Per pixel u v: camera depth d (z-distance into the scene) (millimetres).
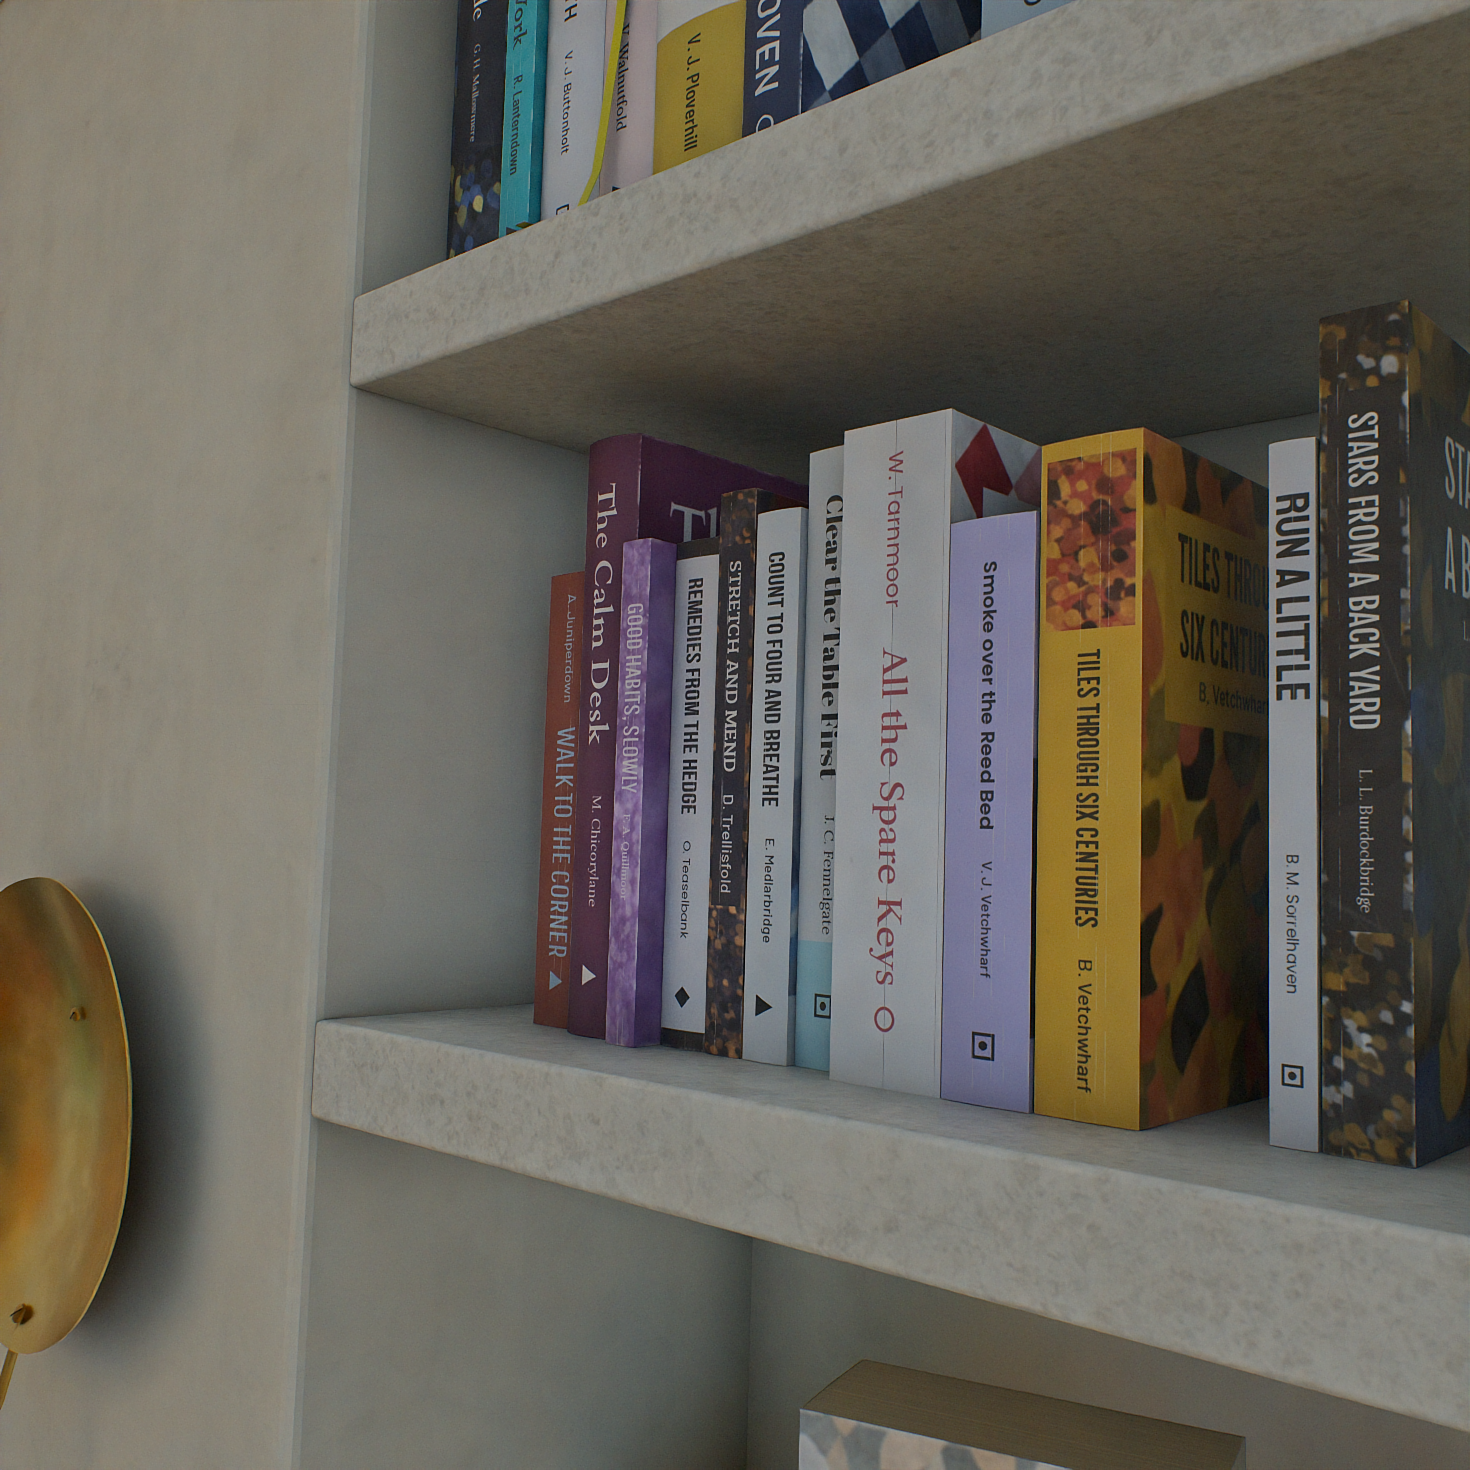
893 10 595
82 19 909
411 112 703
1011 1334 735
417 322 637
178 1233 708
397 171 696
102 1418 744
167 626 767
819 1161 451
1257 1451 649
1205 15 394
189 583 754
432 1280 689
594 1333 762
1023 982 469
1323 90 389
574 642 656
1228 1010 490
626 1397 777
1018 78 433
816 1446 510
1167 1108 455
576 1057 557
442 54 718
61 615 858
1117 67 411
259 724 695
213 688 728
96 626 825
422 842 693
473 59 692
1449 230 472
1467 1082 435
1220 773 492
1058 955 463
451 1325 696
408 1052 598
